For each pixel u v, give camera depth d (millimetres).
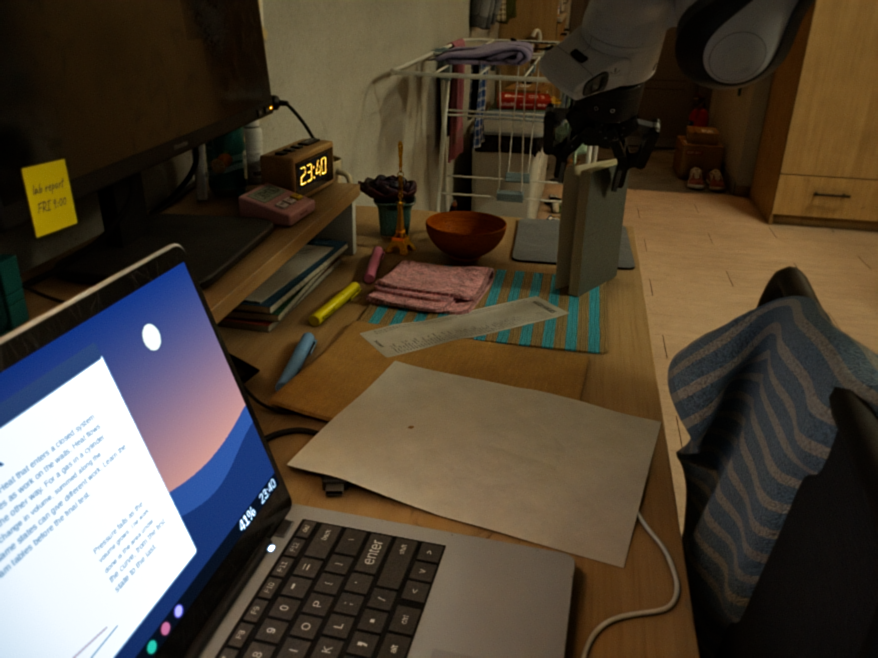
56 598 367
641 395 775
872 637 338
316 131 1601
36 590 358
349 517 563
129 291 453
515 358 834
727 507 585
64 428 390
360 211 1358
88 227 878
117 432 423
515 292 1015
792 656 444
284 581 502
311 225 927
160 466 450
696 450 655
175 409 471
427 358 830
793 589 467
